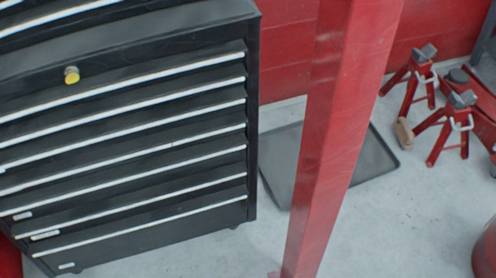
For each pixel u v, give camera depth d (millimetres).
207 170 1052
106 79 714
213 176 1048
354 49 529
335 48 544
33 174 826
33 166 829
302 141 777
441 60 2028
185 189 1029
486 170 1626
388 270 1379
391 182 1599
